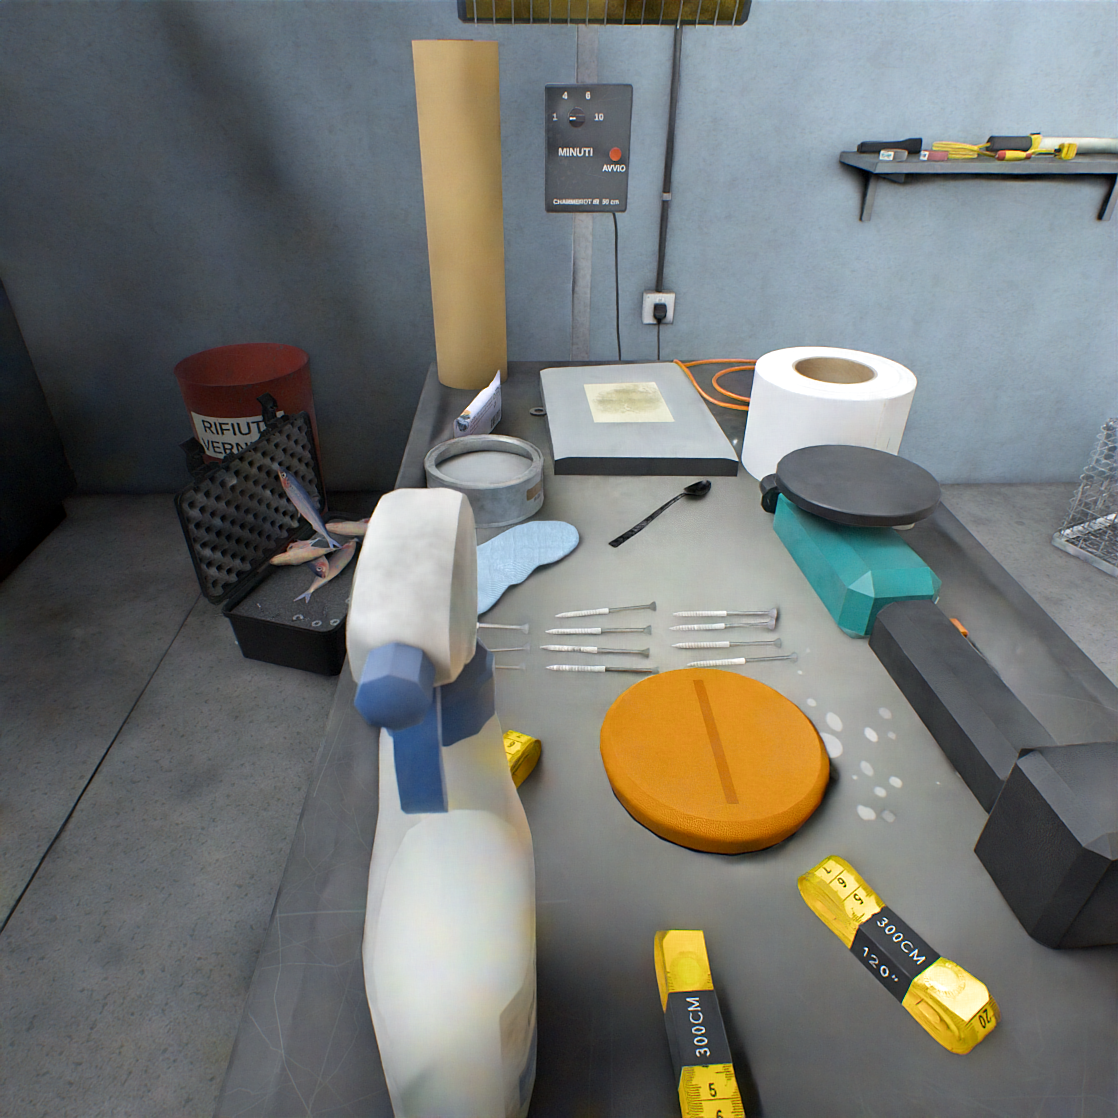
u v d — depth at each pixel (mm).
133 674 1801
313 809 450
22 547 2195
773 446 770
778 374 762
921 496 582
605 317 2279
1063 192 2137
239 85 1930
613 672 552
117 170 2023
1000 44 1942
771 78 1964
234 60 1902
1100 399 2480
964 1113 322
